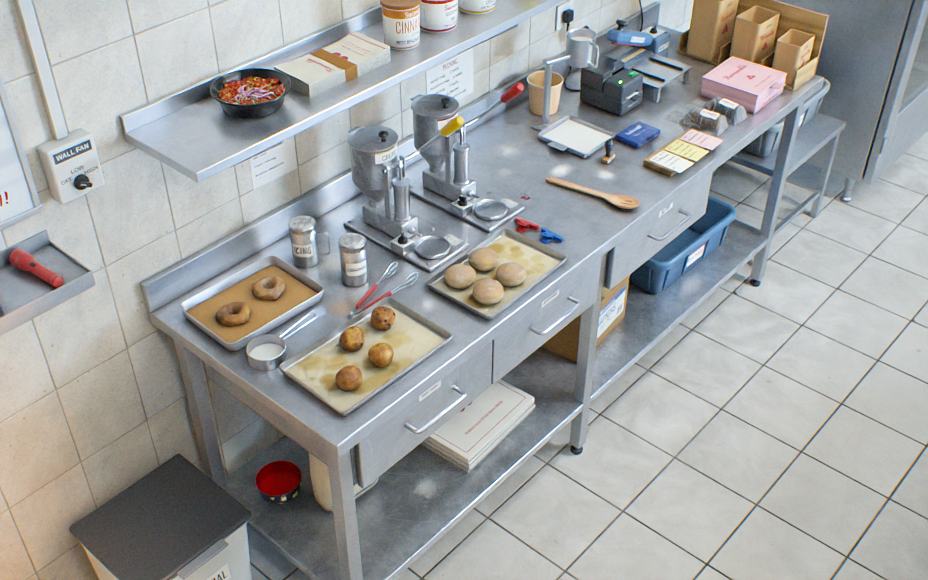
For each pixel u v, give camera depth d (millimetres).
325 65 2439
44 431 2453
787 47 3377
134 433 2687
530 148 3133
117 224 2359
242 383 2343
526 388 3253
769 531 3102
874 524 3120
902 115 4278
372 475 2370
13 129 2046
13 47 1990
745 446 3376
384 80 2446
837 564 3005
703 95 3387
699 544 3066
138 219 2399
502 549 3055
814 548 3051
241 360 2381
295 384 2316
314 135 2730
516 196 2922
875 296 3994
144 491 2654
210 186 2526
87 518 2586
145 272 2484
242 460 3083
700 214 3222
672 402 3541
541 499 3205
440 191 2897
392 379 2299
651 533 3099
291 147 2680
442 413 2409
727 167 4755
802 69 3398
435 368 2355
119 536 2540
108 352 2501
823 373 3650
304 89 2378
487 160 3079
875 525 3117
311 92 2372
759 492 3222
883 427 3440
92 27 2100
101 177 2216
